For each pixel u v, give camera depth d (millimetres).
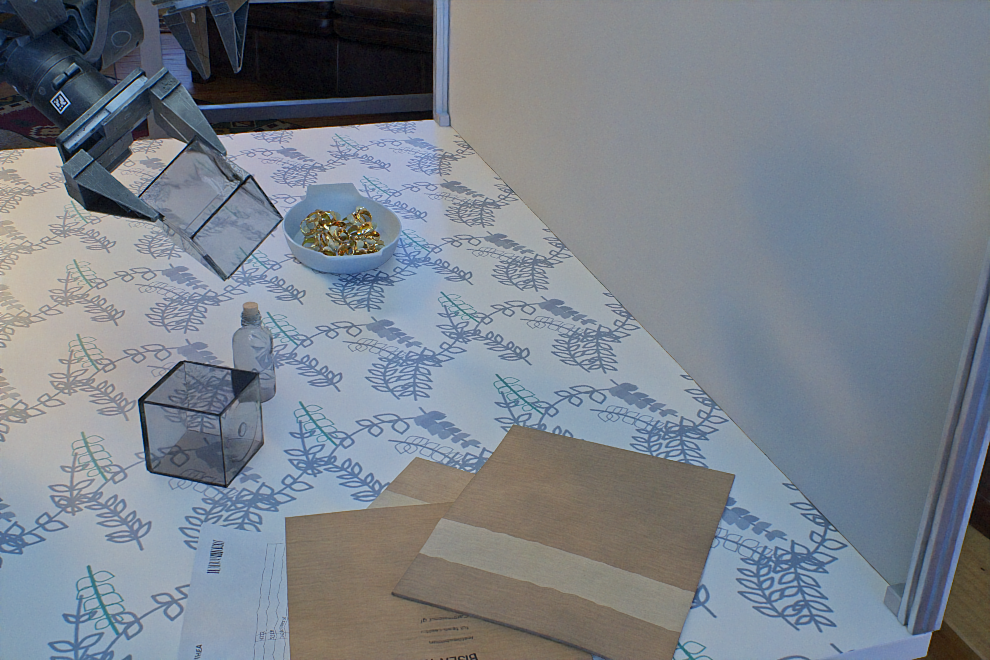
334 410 1160
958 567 1356
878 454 939
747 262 1099
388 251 1448
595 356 1274
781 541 993
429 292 1404
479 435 1127
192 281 1413
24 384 1188
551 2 1484
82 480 1043
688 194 1195
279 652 853
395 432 1128
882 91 879
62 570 934
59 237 1519
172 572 935
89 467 1061
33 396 1168
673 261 1245
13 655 849
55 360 1233
